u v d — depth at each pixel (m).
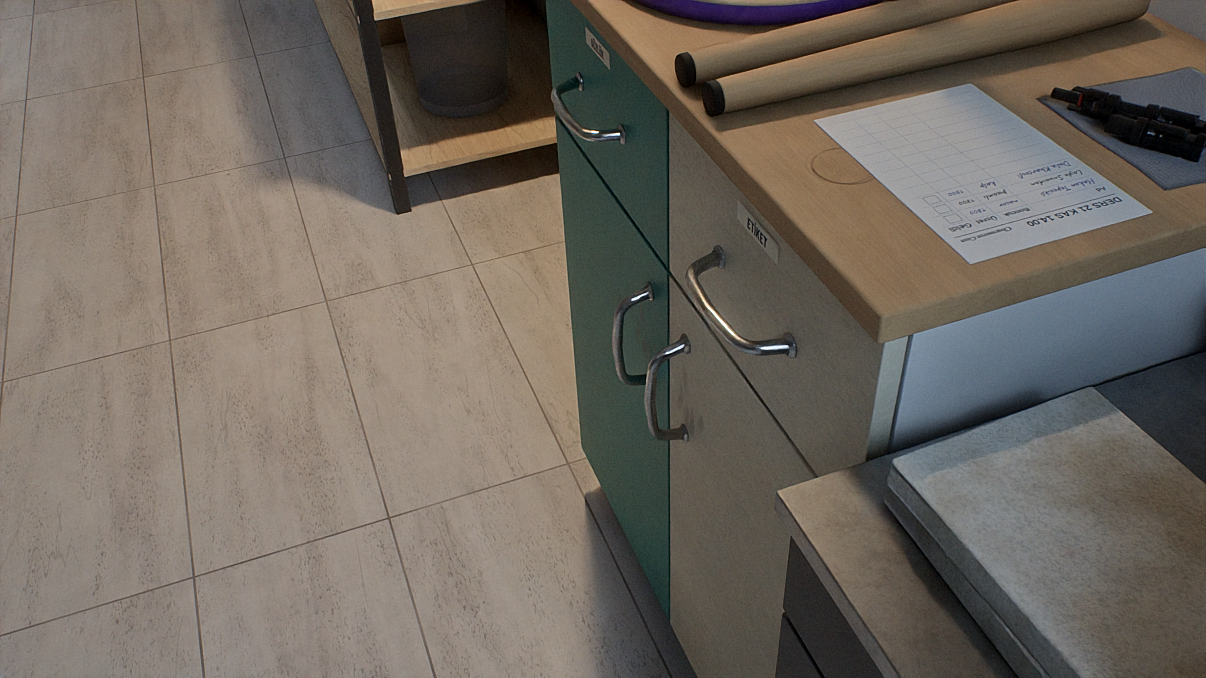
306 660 1.541
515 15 2.938
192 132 2.742
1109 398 0.775
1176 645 0.564
